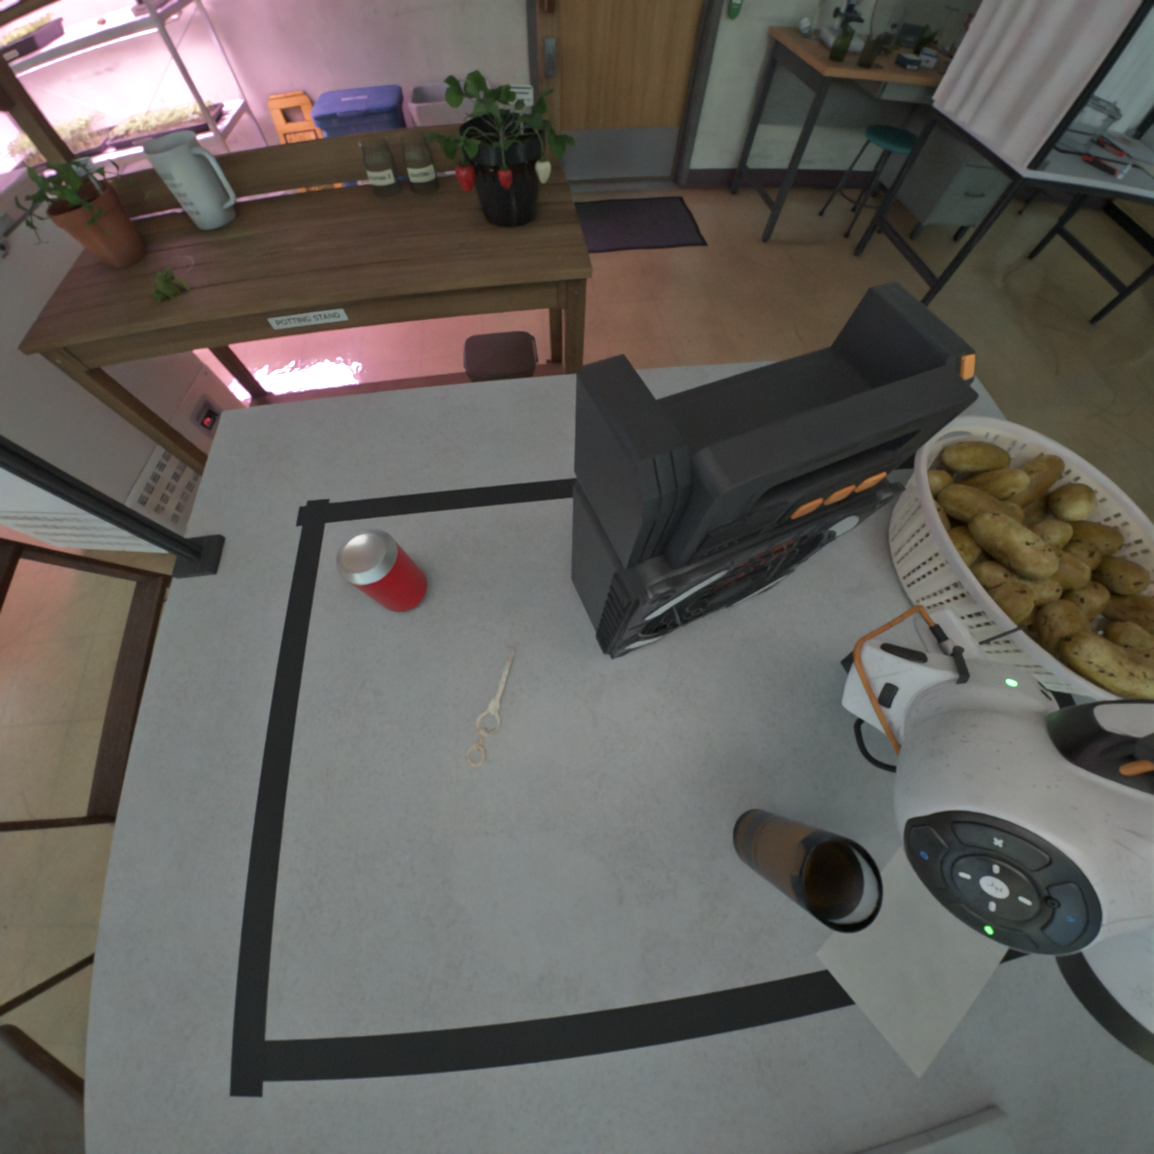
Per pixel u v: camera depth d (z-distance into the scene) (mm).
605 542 288
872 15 1694
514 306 815
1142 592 437
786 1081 328
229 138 1923
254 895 381
